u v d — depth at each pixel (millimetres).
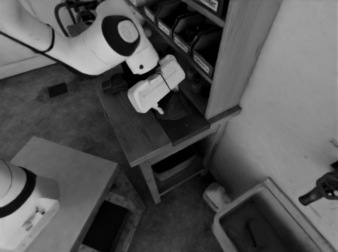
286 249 903
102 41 364
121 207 1133
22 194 476
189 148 1257
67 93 2073
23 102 1992
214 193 1210
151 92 525
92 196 600
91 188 615
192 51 677
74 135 1738
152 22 853
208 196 1264
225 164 1206
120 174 725
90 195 602
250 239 927
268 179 835
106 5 406
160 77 540
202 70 642
